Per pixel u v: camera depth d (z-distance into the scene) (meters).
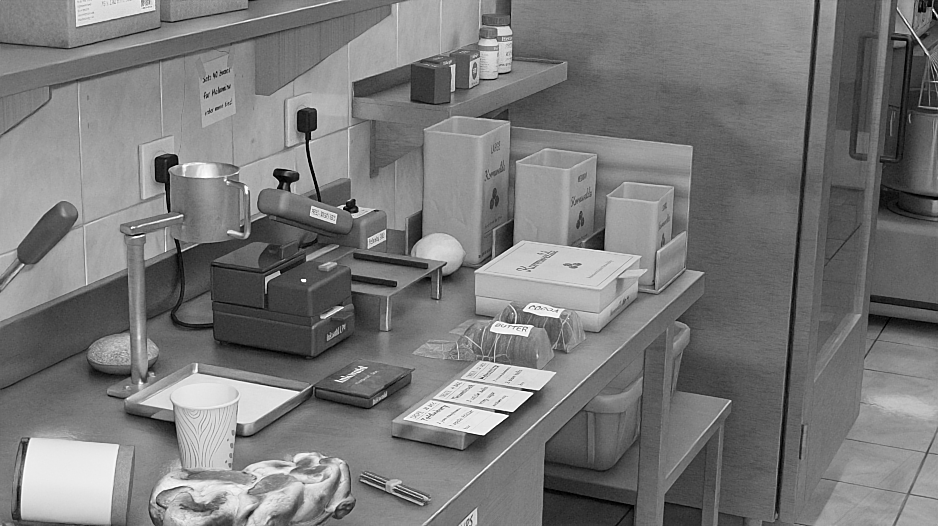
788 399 3.551
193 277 2.577
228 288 2.344
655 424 2.826
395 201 3.275
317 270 2.367
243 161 2.717
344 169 3.054
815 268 3.458
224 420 1.851
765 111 3.415
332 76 2.963
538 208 2.721
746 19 3.385
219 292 2.352
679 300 2.663
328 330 2.340
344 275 2.375
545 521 3.943
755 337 3.543
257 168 2.762
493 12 3.607
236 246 2.685
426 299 2.608
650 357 2.799
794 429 3.562
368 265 2.579
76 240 2.326
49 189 2.255
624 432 3.112
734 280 3.531
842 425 4.037
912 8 5.154
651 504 2.866
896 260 5.316
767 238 3.479
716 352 3.588
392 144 3.130
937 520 4.000
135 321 2.156
